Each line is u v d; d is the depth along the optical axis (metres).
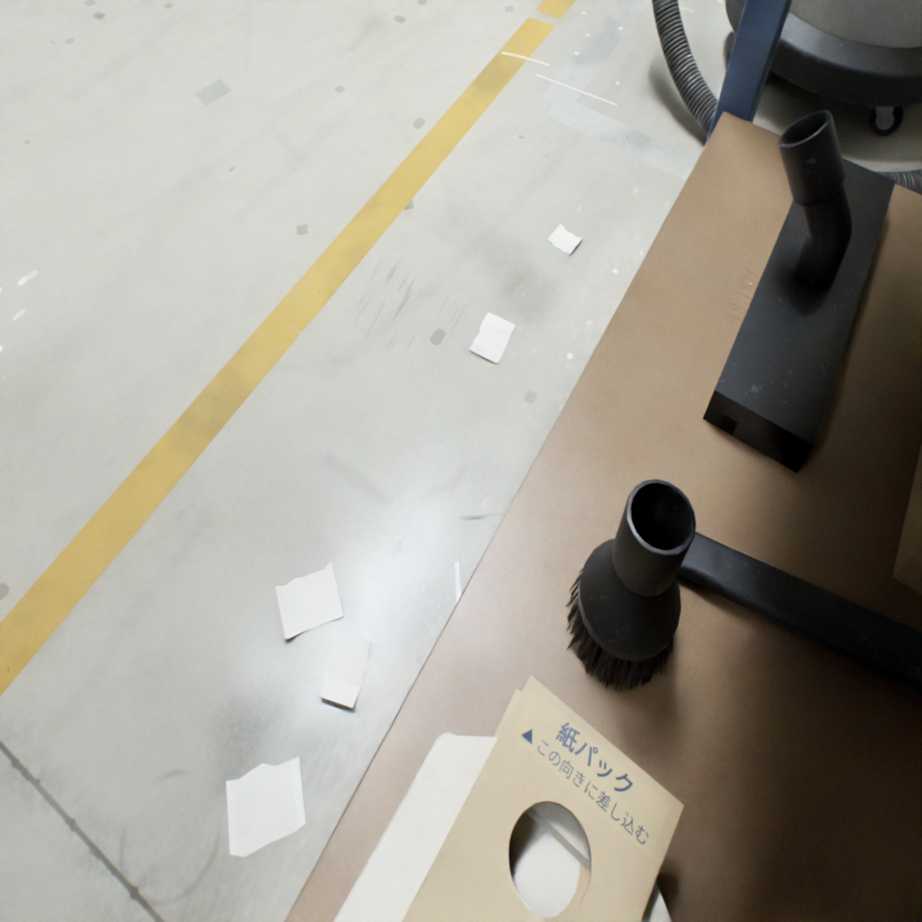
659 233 0.649
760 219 0.661
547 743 0.379
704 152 0.709
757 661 0.452
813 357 0.538
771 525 0.501
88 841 0.543
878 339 0.589
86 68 1.053
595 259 0.865
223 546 0.668
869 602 0.473
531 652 0.453
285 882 0.531
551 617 0.465
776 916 0.382
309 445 0.725
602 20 1.135
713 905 0.385
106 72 1.048
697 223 0.657
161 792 0.561
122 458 0.715
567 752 0.377
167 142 0.968
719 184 0.685
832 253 0.547
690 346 0.582
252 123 0.991
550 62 1.076
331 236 0.880
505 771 0.373
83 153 0.954
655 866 0.351
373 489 0.701
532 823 0.382
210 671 0.609
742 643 0.458
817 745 0.427
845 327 0.554
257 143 0.969
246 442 0.726
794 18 0.922
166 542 0.669
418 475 0.709
